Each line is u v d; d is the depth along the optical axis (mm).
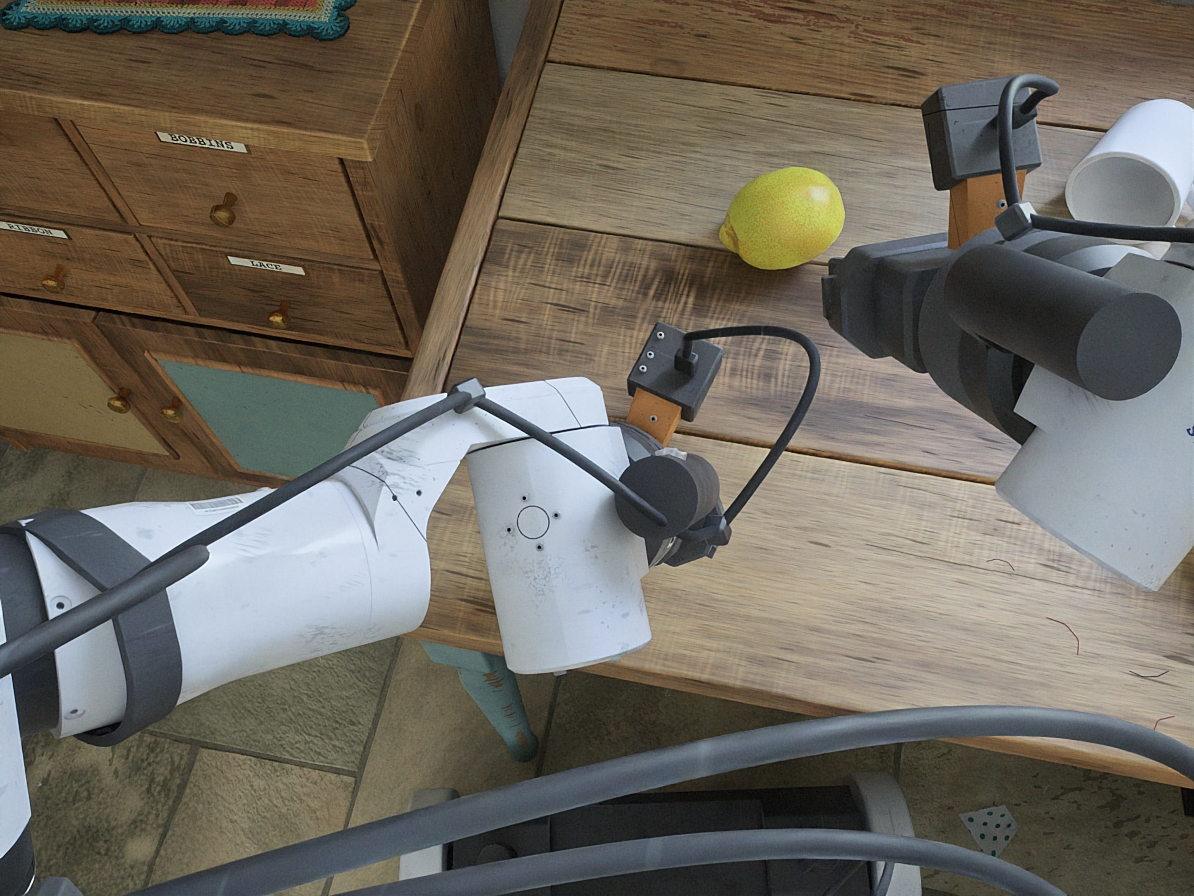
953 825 1340
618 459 459
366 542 371
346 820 1363
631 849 169
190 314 1113
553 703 1426
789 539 712
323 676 1449
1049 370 343
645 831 1165
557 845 1161
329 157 827
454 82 1019
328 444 1298
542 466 425
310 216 904
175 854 1347
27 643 170
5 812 290
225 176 877
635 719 1411
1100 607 685
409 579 380
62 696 311
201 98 804
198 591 333
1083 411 351
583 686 1434
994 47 918
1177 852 1318
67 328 1161
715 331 521
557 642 423
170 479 1594
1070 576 695
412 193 951
